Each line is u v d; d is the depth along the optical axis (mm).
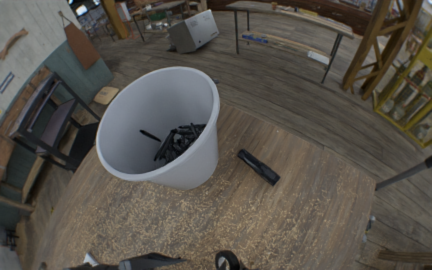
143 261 185
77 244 342
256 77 1833
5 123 623
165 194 429
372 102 1479
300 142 463
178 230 374
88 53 1655
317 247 305
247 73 1889
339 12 2300
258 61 2013
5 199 640
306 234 329
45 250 302
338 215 335
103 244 351
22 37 561
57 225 375
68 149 1667
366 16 1925
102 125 274
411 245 558
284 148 460
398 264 445
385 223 801
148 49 2749
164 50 2566
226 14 3395
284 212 369
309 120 1443
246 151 438
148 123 426
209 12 1906
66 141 1763
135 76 2237
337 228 318
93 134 1451
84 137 1455
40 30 769
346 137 1296
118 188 450
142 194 434
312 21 1142
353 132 1311
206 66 2065
